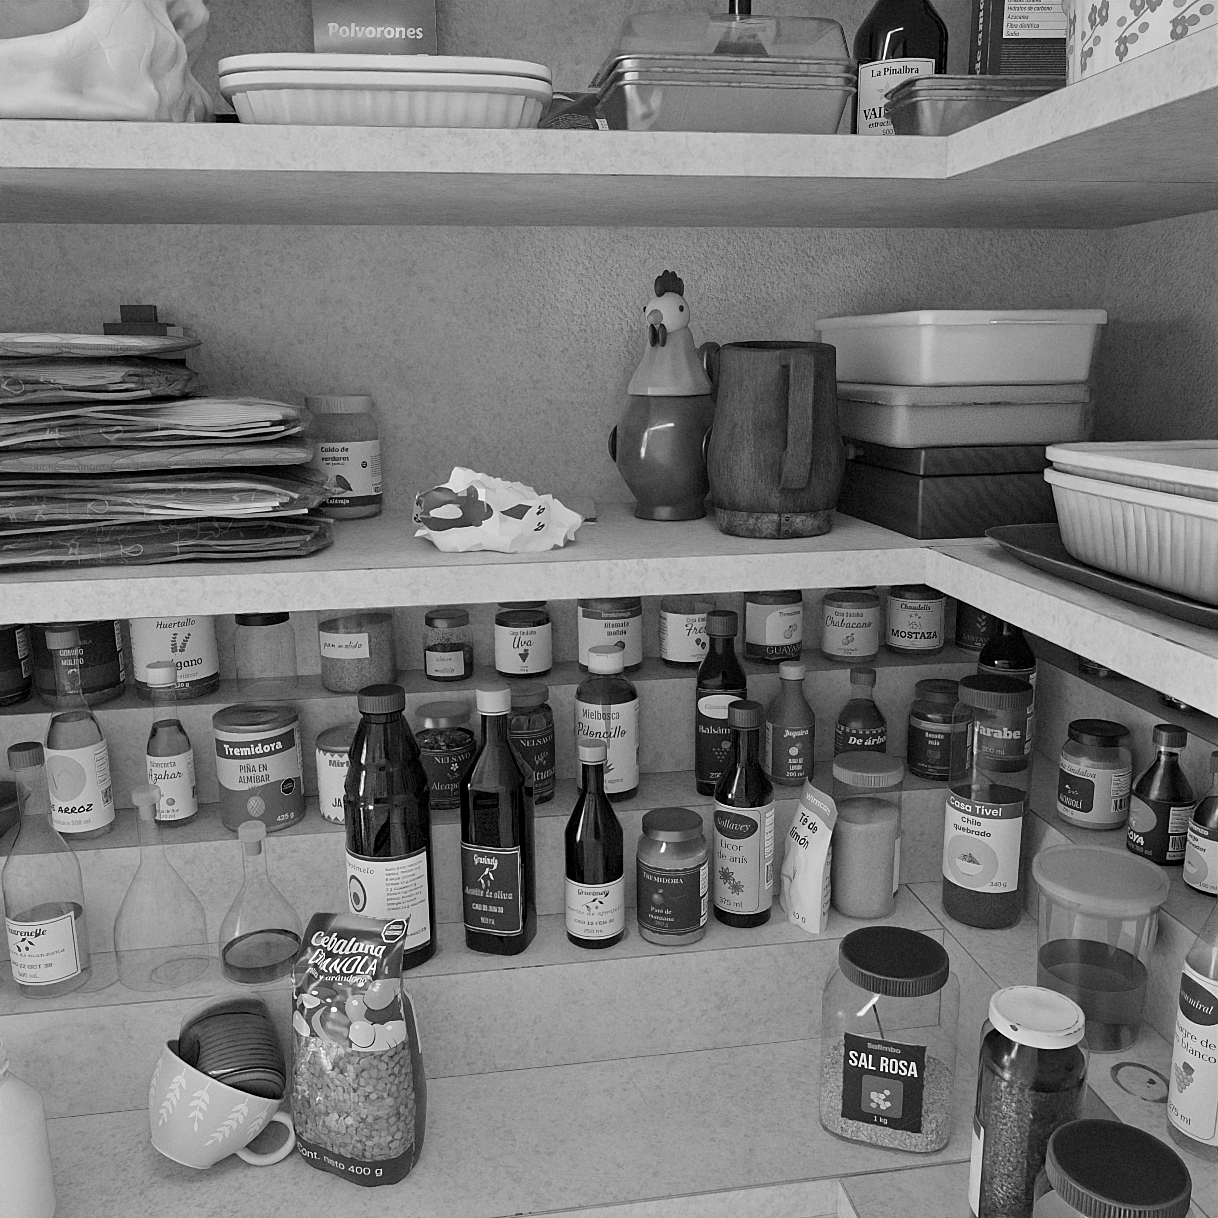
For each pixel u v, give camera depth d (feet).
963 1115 3.458
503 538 3.211
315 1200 3.140
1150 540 2.566
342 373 4.078
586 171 2.918
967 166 2.936
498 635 4.163
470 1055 3.662
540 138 2.884
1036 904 3.874
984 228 4.324
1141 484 2.575
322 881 3.803
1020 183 3.155
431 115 2.954
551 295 4.133
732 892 3.816
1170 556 2.514
